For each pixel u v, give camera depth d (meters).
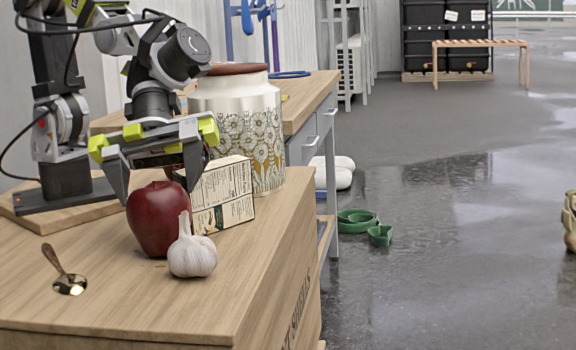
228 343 0.573
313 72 2.732
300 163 1.886
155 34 0.771
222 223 0.845
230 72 0.952
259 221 0.880
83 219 0.904
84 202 0.935
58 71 0.910
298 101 1.907
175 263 0.681
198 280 0.694
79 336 0.604
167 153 0.835
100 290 0.676
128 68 0.849
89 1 0.813
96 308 0.632
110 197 0.953
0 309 0.631
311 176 1.105
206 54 0.796
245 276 0.699
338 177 3.984
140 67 0.820
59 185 0.936
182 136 0.760
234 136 0.958
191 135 0.758
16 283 0.699
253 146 0.970
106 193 0.959
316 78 2.495
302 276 1.005
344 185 3.992
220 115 0.952
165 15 0.781
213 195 0.827
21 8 0.870
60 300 0.652
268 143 0.985
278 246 0.792
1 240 0.847
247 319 0.635
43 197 0.955
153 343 0.591
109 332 0.591
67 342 0.606
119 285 0.688
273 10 3.284
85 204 0.937
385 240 3.036
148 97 0.789
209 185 0.820
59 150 0.976
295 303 0.933
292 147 1.758
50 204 0.915
